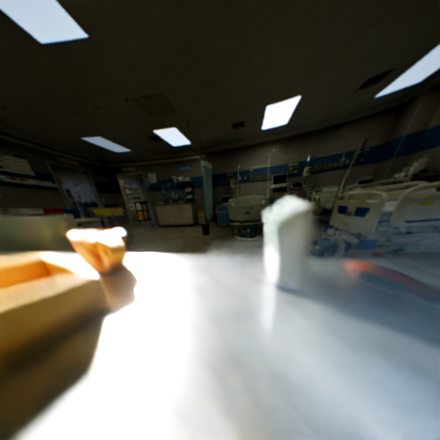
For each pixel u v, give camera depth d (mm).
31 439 106
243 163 5688
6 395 129
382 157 4913
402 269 253
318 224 4870
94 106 3264
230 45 2236
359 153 5013
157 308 197
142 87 2787
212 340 147
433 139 4193
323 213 5214
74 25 2037
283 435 94
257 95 3192
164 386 117
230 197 6179
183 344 146
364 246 1969
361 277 218
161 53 2265
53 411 115
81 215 8065
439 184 1675
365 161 5096
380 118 4785
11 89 3105
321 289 213
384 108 4712
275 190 5159
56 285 161
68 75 2660
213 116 3705
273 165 5528
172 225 6604
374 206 1893
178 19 1949
